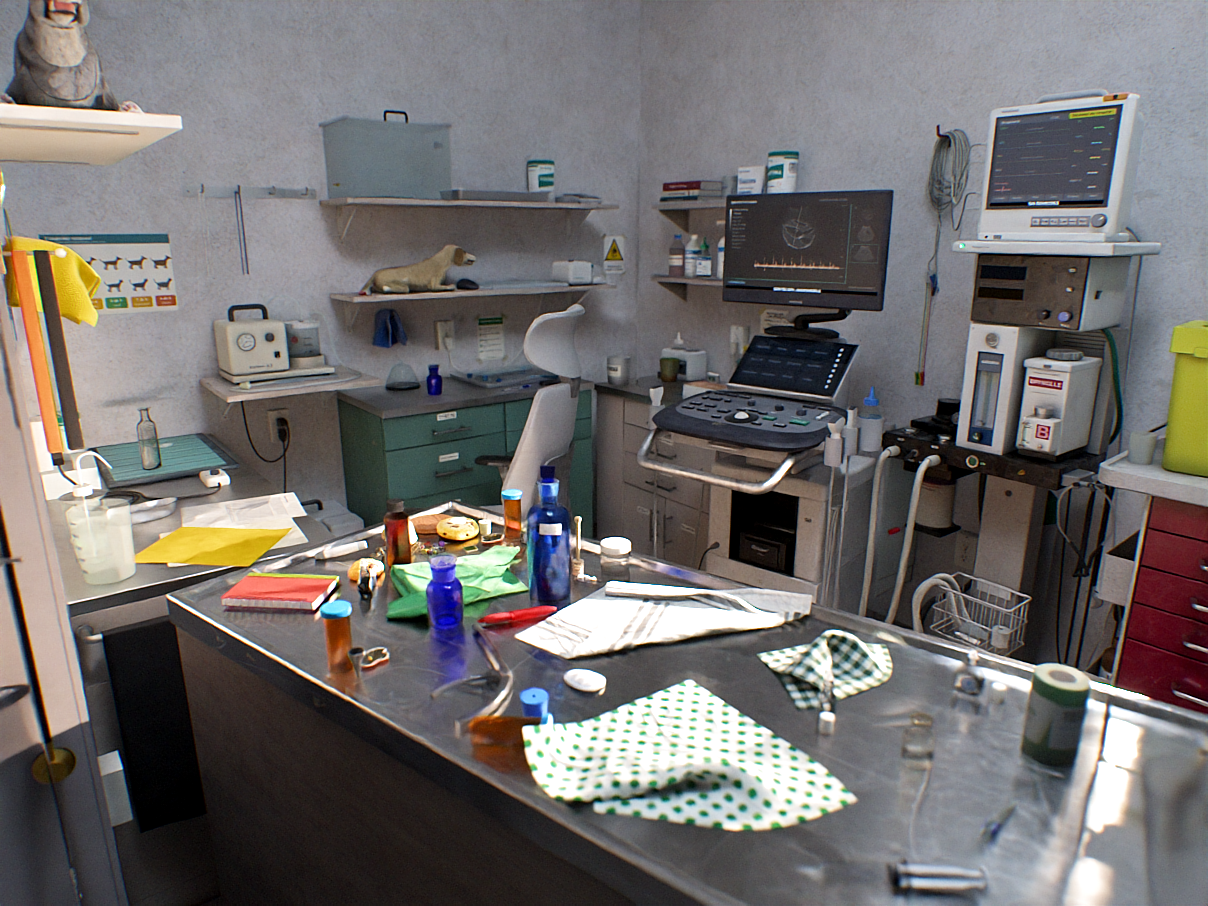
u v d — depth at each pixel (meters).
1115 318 2.052
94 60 1.297
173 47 2.528
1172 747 0.963
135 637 1.559
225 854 1.439
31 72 1.248
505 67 3.225
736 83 3.198
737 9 3.132
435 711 1.039
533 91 3.323
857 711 1.038
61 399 1.590
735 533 2.617
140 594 1.606
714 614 1.298
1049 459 2.064
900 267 2.763
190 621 1.299
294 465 3.054
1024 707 1.047
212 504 2.091
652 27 3.517
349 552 1.520
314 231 2.914
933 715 1.029
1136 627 1.827
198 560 1.730
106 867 1.127
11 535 0.975
